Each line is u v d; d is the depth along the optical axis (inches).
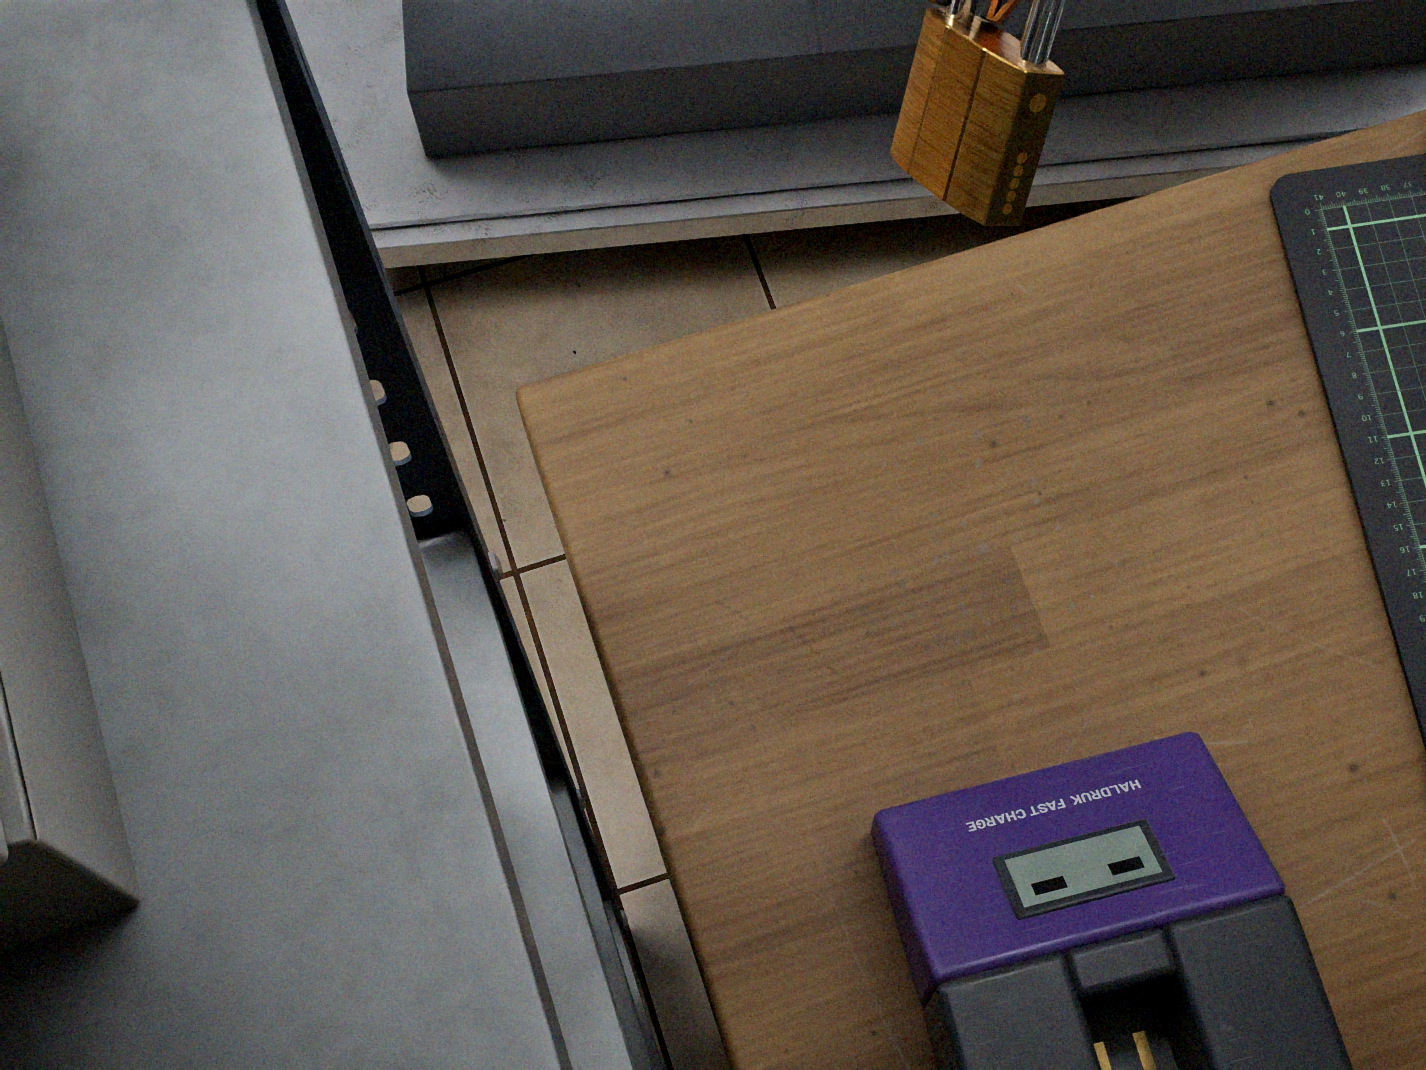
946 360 34.05
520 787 28.78
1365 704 31.85
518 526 70.24
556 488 33.34
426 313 73.17
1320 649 32.18
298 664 12.99
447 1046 12.14
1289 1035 27.35
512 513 70.41
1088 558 32.77
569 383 34.01
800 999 30.39
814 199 68.37
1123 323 34.23
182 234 14.09
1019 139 20.25
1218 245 34.72
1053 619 32.42
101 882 11.74
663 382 33.99
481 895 12.45
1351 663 32.09
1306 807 31.30
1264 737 31.69
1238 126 68.59
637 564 32.86
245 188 14.21
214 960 12.34
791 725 31.87
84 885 11.66
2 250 14.07
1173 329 34.18
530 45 65.49
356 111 69.34
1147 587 32.58
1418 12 66.48
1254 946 27.76
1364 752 31.58
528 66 65.21
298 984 12.28
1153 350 34.05
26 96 14.50
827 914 30.83
